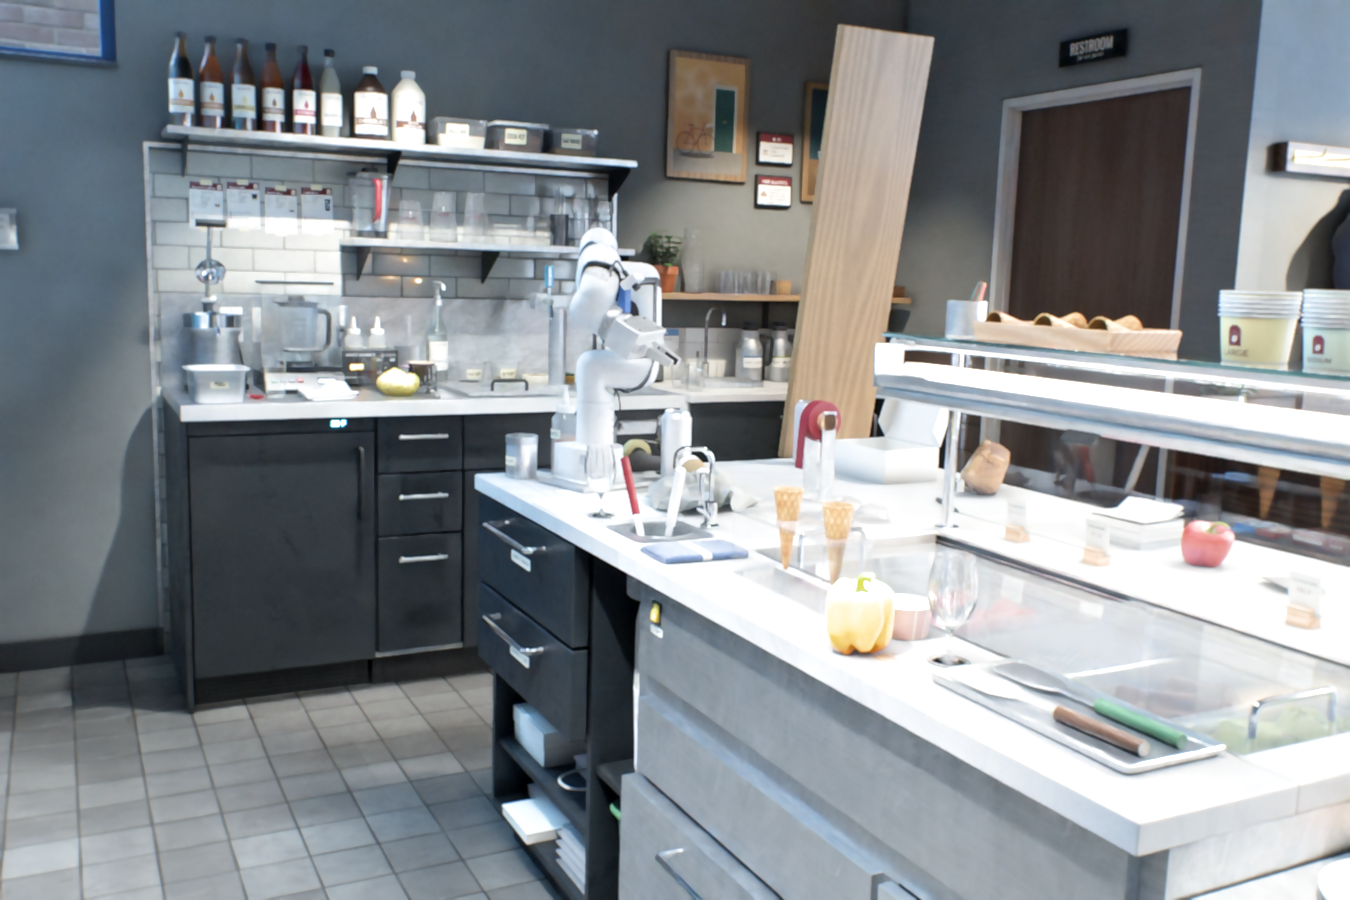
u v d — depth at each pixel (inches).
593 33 178.51
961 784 51.60
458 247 164.41
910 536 87.65
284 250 163.10
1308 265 154.17
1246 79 146.19
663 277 182.79
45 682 151.57
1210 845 43.79
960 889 51.93
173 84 148.92
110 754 130.29
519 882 105.74
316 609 147.33
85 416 154.89
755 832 67.45
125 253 154.35
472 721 142.75
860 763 58.17
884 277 121.71
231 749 132.51
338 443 145.72
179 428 138.38
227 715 142.43
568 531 87.96
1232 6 147.55
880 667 57.50
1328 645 63.39
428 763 130.39
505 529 101.16
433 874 106.71
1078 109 173.46
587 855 91.80
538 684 95.43
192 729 137.89
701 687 72.58
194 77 155.12
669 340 190.81
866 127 115.30
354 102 159.56
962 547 86.39
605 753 91.02
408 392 152.47
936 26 196.45
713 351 194.83
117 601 159.72
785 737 64.22
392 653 153.30
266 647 145.24
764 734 66.16
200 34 154.75
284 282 155.38
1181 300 155.77
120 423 156.86
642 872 79.13
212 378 138.34
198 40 154.74
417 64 167.58
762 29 191.07
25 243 149.17
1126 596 73.56
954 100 193.22
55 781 123.29
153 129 153.82
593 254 94.93
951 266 195.36
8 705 143.55
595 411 101.67
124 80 151.58
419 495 149.65
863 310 121.83
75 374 153.69
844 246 118.41
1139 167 164.16
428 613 153.90
